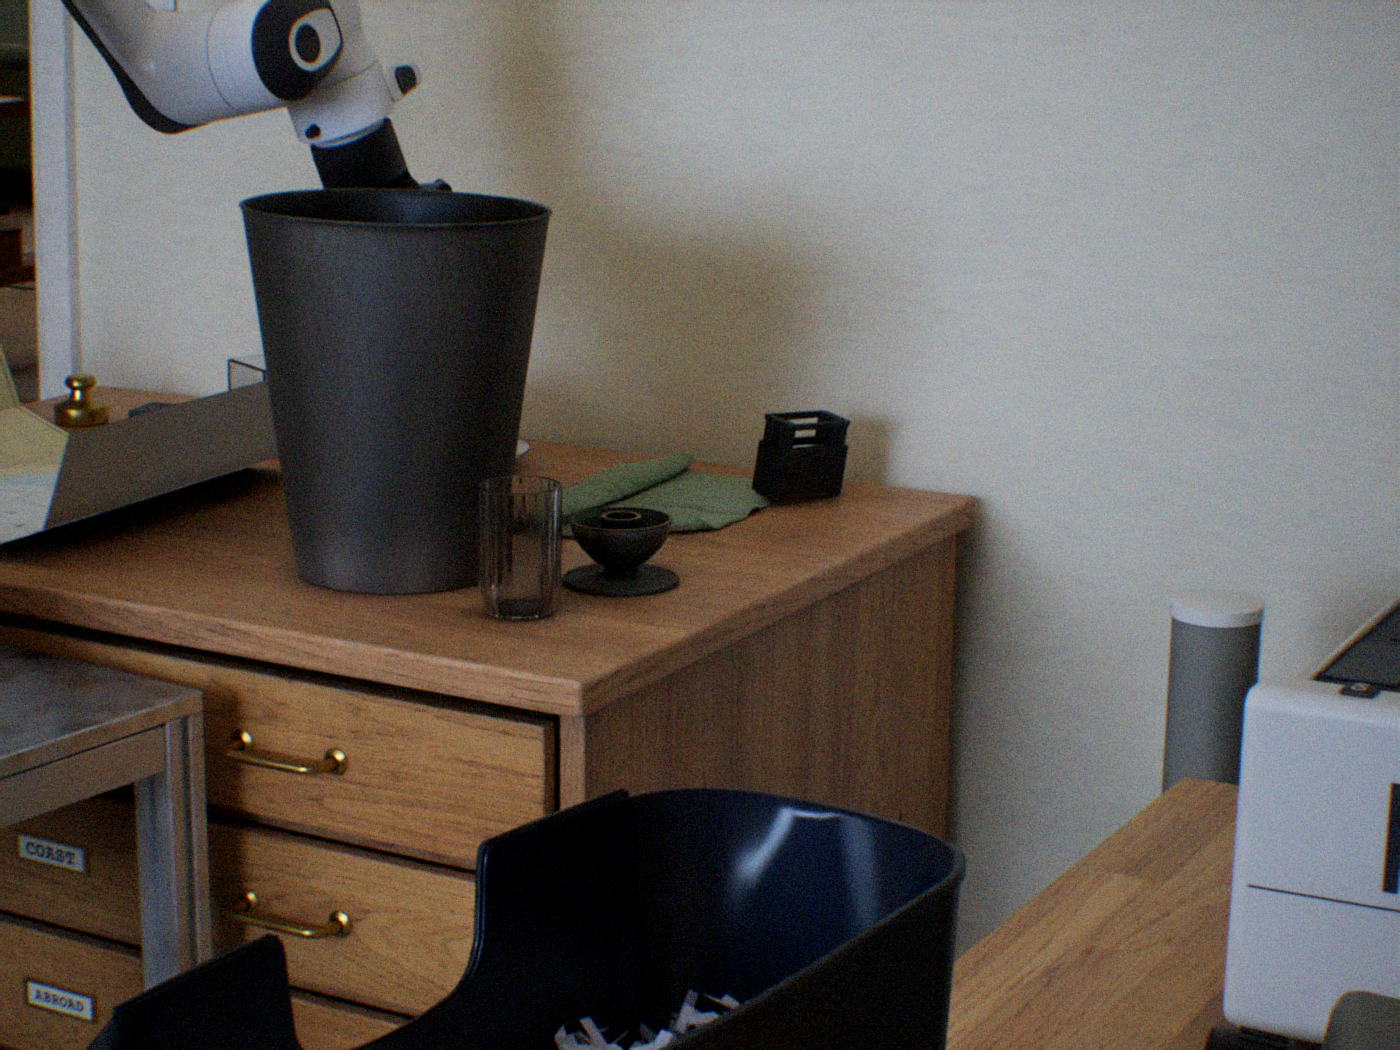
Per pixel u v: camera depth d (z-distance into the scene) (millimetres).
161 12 2399
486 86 2850
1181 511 2586
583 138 2808
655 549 2315
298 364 2267
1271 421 2527
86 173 3123
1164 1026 1575
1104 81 2537
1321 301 2482
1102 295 2581
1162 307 2555
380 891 2210
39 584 2311
